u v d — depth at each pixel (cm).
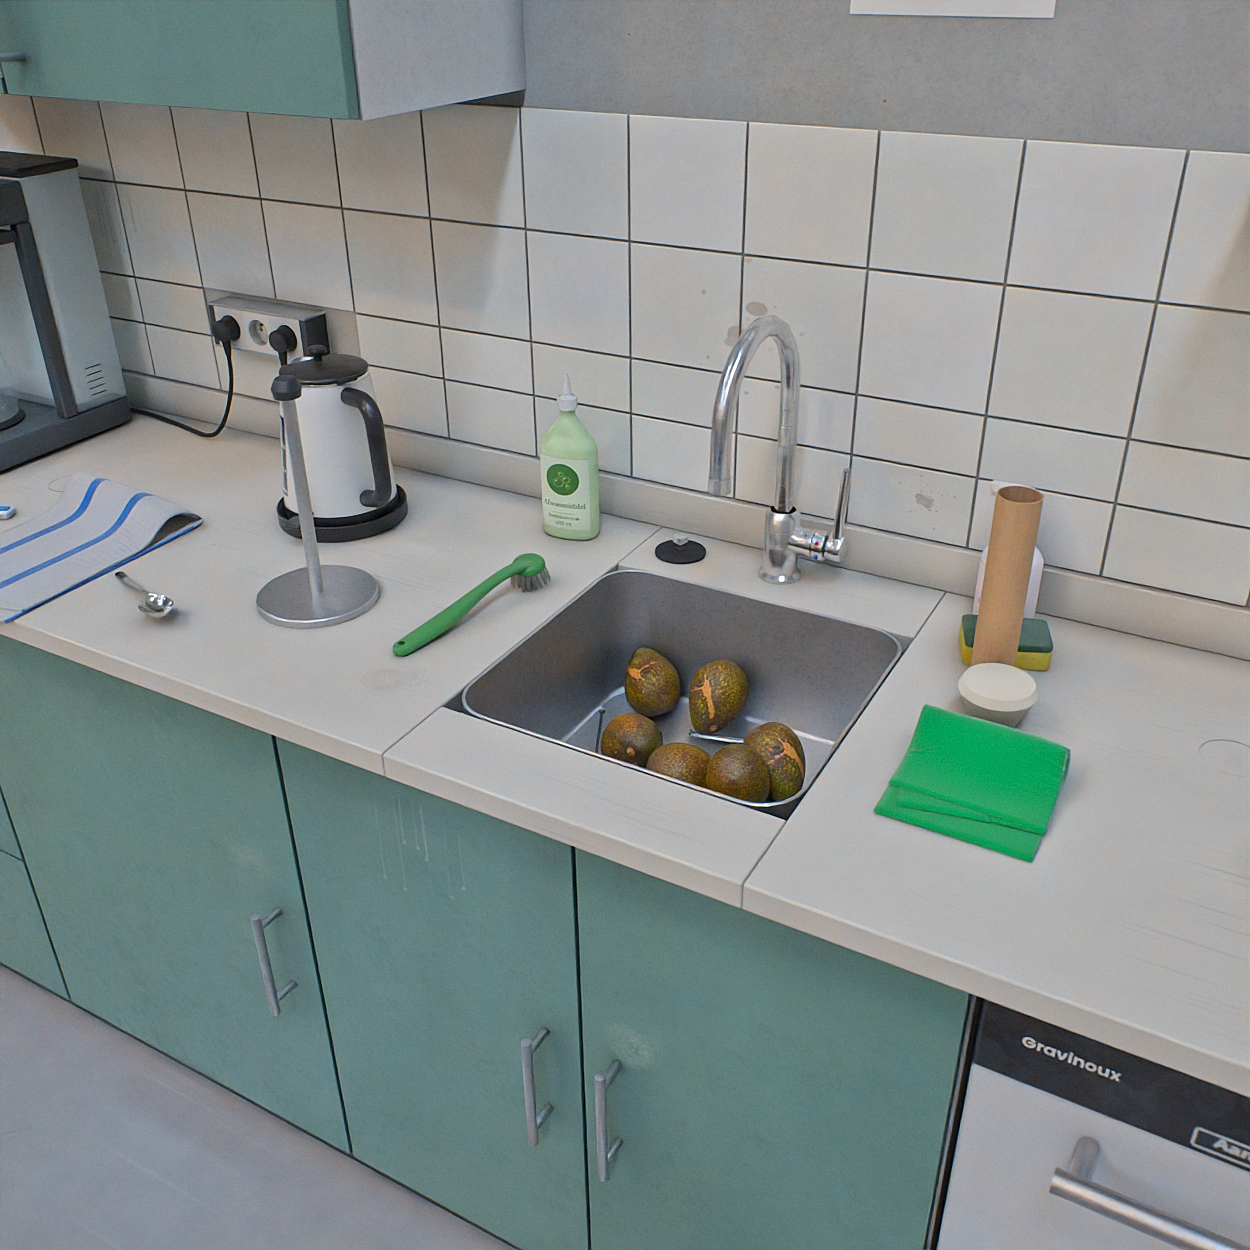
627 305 156.9
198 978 174.3
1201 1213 102.4
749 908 106.9
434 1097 156.1
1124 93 119.6
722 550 162.3
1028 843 109.7
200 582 156.1
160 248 194.8
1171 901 103.5
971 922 101.6
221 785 148.6
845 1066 115.5
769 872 107.2
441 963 141.8
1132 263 125.2
